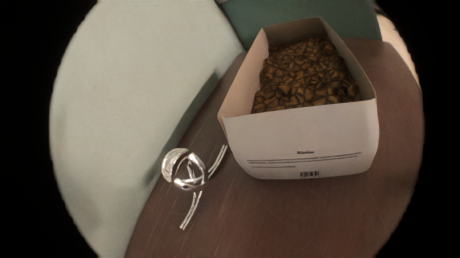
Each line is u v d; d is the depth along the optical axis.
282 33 0.247
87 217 0.108
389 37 1.073
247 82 0.171
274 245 0.104
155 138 0.230
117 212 0.159
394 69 0.144
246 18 0.367
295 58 0.198
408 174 0.068
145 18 0.192
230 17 0.378
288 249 0.097
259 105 0.177
